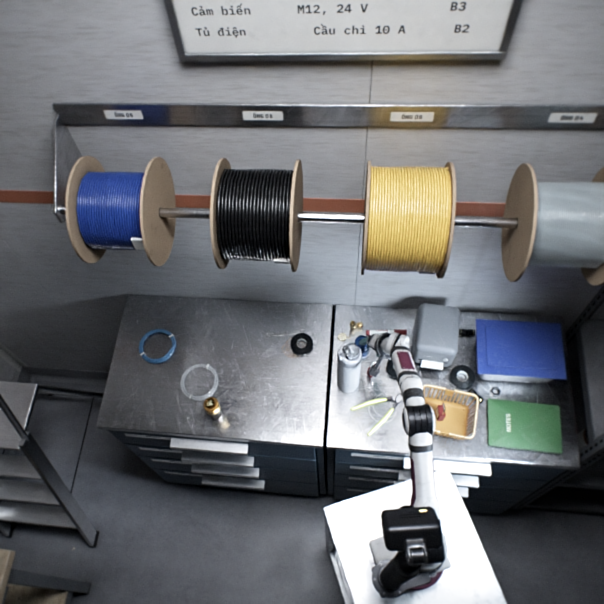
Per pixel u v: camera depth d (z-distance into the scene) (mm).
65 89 1347
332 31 1121
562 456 1790
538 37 1101
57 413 3055
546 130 1294
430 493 1384
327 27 1114
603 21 1059
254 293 2094
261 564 2638
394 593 1484
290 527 2694
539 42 1110
